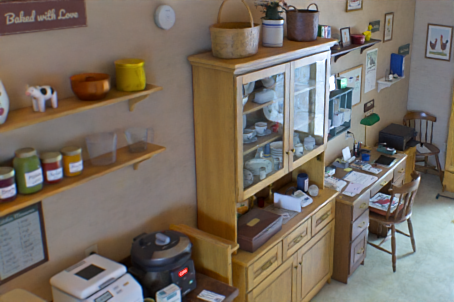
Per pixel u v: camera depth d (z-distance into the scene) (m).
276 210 3.921
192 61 3.090
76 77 2.448
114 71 2.652
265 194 4.096
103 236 2.764
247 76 3.095
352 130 5.446
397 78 5.961
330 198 4.184
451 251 5.167
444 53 6.503
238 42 3.049
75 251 2.622
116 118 2.712
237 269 3.321
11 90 2.201
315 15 3.768
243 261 3.267
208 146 3.216
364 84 5.526
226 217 3.287
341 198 4.369
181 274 2.710
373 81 5.721
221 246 2.969
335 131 4.634
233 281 3.363
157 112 2.961
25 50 2.226
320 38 3.982
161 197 3.102
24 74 2.239
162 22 2.828
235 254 3.328
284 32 3.990
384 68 5.962
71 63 2.429
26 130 2.289
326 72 3.986
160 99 2.965
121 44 2.663
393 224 4.732
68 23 2.363
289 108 3.590
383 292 4.475
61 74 2.393
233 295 2.849
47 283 2.509
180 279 2.708
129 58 2.667
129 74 2.561
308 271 4.082
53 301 2.410
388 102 6.262
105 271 2.445
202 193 3.335
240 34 3.042
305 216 3.865
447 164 6.327
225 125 3.113
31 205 2.350
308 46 3.624
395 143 5.918
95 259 2.531
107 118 2.661
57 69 2.371
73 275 2.401
